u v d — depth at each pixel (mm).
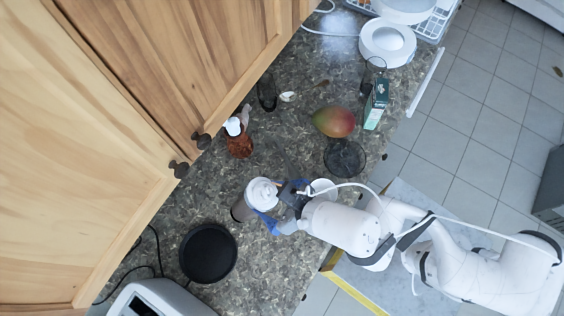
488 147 1976
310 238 907
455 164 1940
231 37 452
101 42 263
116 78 305
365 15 1214
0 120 213
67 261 368
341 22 1203
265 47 560
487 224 1795
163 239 919
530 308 433
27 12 185
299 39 1176
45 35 209
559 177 1662
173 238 919
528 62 2227
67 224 340
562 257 442
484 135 2007
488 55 2251
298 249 897
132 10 272
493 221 1800
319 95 1082
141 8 286
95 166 340
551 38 2324
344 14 1218
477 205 1840
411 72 1107
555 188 1651
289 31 602
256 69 563
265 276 873
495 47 2280
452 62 2229
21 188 261
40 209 293
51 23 208
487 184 1885
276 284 865
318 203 537
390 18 890
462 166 1933
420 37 1151
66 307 398
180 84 405
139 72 321
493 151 1964
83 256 394
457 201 1853
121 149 366
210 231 908
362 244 460
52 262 343
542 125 2024
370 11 1187
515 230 1774
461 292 470
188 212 946
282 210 940
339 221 482
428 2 932
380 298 1024
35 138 252
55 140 274
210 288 865
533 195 1846
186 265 875
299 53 1151
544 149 1958
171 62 367
